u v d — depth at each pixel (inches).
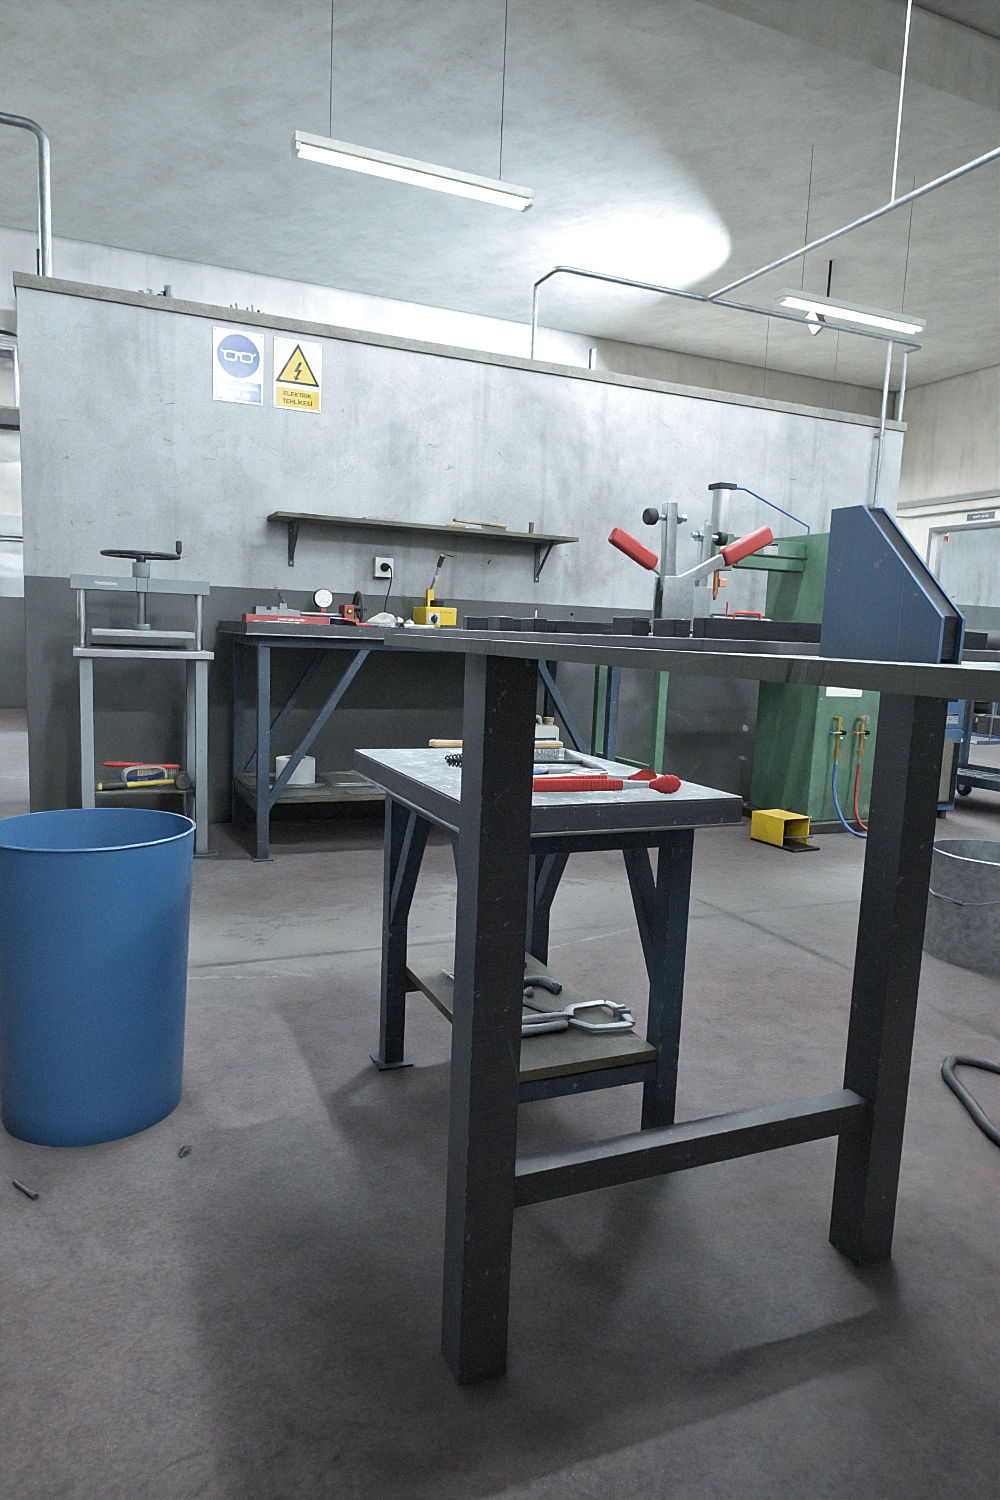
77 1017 59.51
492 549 173.33
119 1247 51.44
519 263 331.73
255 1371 43.31
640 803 55.10
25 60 222.06
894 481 208.67
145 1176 58.09
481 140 249.78
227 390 151.51
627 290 353.28
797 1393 43.31
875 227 291.87
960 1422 42.06
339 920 110.20
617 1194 58.22
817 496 200.90
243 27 206.42
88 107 241.46
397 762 66.87
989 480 430.36
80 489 145.19
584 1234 54.20
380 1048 74.78
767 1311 48.55
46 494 143.46
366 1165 60.25
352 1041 78.18
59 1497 36.73
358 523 155.55
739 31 179.24
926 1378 44.52
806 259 318.20
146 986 61.65
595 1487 38.11
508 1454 39.47
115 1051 60.90
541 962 78.21
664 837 58.46
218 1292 48.31
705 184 268.83
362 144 254.37
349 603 164.20
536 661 39.39
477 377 167.71
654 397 182.23
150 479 148.91
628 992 91.48
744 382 442.28
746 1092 72.12
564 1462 39.20
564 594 180.41
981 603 522.70
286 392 155.13
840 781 174.54
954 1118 69.41
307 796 140.48
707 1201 57.88
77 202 297.25
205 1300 47.70
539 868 76.90
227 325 150.26
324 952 99.20
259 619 149.70
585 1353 45.21
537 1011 65.89
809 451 198.46
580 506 179.19
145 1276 49.26
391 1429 40.47
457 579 171.44
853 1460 39.87
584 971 96.73
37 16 205.53
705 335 401.58
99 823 70.25
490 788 39.36
